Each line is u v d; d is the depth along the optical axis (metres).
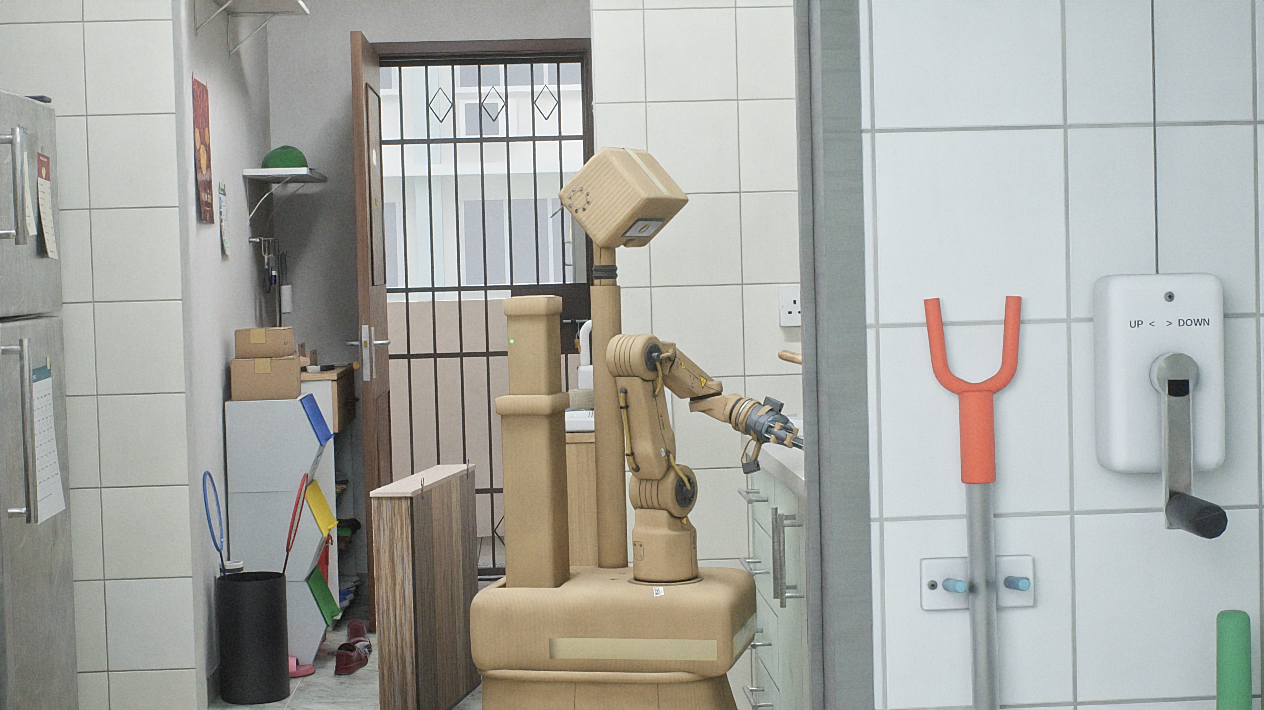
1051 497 1.546
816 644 1.596
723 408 3.311
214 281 6.134
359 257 6.805
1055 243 1.538
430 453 9.236
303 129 7.611
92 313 4.270
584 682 3.178
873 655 1.545
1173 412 1.471
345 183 7.628
